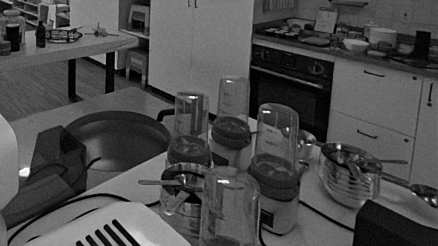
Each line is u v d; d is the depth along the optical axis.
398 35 2.447
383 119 2.026
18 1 7.850
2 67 2.301
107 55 2.897
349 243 0.635
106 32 3.020
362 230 0.528
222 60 2.900
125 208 0.285
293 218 0.659
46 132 1.169
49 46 2.684
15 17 2.644
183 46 3.248
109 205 0.293
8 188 0.405
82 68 4.465
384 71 2.008
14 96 3.517
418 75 1.885
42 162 0.998
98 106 1.385
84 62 4.724
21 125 1.213
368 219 0.523
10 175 0.406
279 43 2.485
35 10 7.185
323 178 0.744
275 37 2.558
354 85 2.137
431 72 1.822
